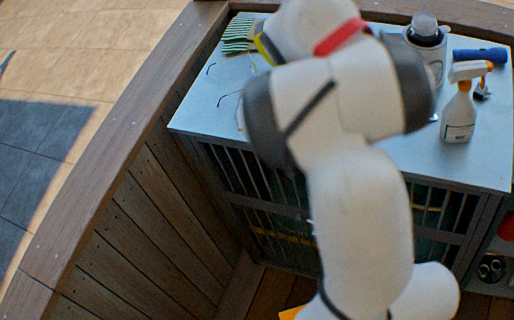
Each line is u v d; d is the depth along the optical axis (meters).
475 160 0.909
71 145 2.712
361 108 0.431
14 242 2.366
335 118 0.437
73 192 1.104
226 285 1.919
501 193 0.856
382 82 0.426
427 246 1.459
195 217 1.561
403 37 0.965
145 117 1.197
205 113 1.179
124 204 1.185
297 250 1.921
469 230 1.069
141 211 1.263
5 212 2.525
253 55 1.271
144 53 3.083
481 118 0.966
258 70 1.229
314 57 0.469
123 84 2.932
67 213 1.067
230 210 1.555
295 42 0.490
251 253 1.835
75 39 3.492
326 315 0.547
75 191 1.104
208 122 1.157
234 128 1.124
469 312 1.590
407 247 0.461
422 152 0.955
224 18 1.478
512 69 1.125
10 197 2.590
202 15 1.424
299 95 0.442
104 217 1.113
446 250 1.222
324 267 0.507
